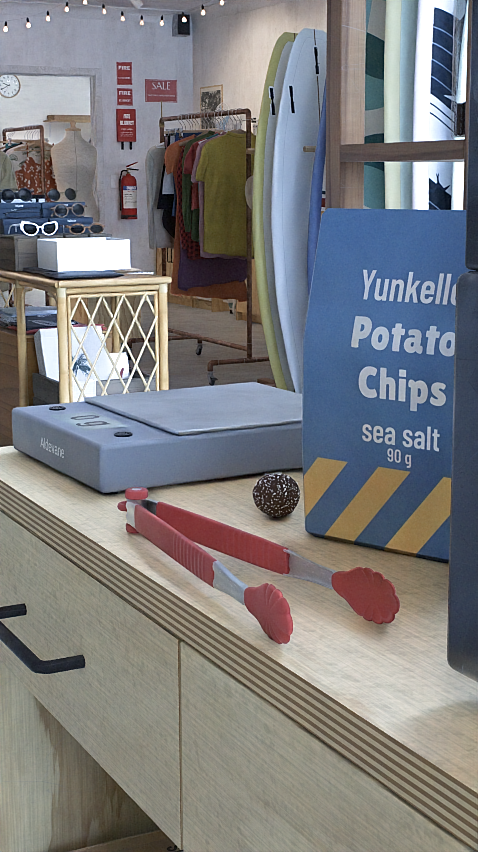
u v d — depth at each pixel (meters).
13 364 4.889
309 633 0.715
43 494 1.031
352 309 0.857
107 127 11.985
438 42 4.689
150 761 0.842
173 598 0.786
